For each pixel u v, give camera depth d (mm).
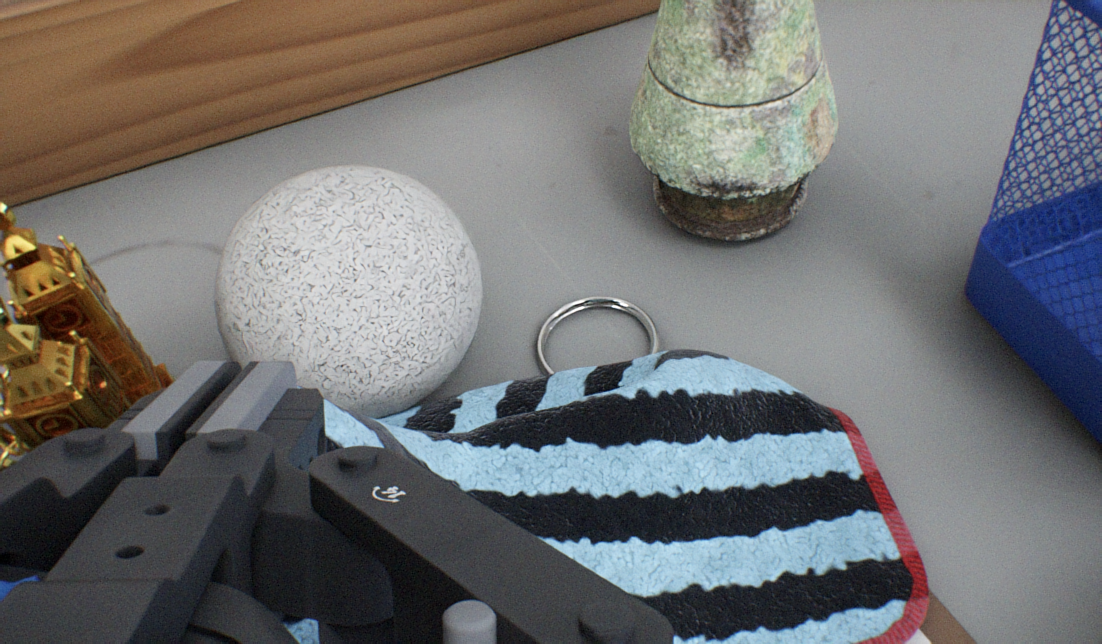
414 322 249
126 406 250
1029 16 372
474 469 235
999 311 276
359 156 364
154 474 143
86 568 94
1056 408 266
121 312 327
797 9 262
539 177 346
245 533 119
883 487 252
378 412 264
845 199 323
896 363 280
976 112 342
